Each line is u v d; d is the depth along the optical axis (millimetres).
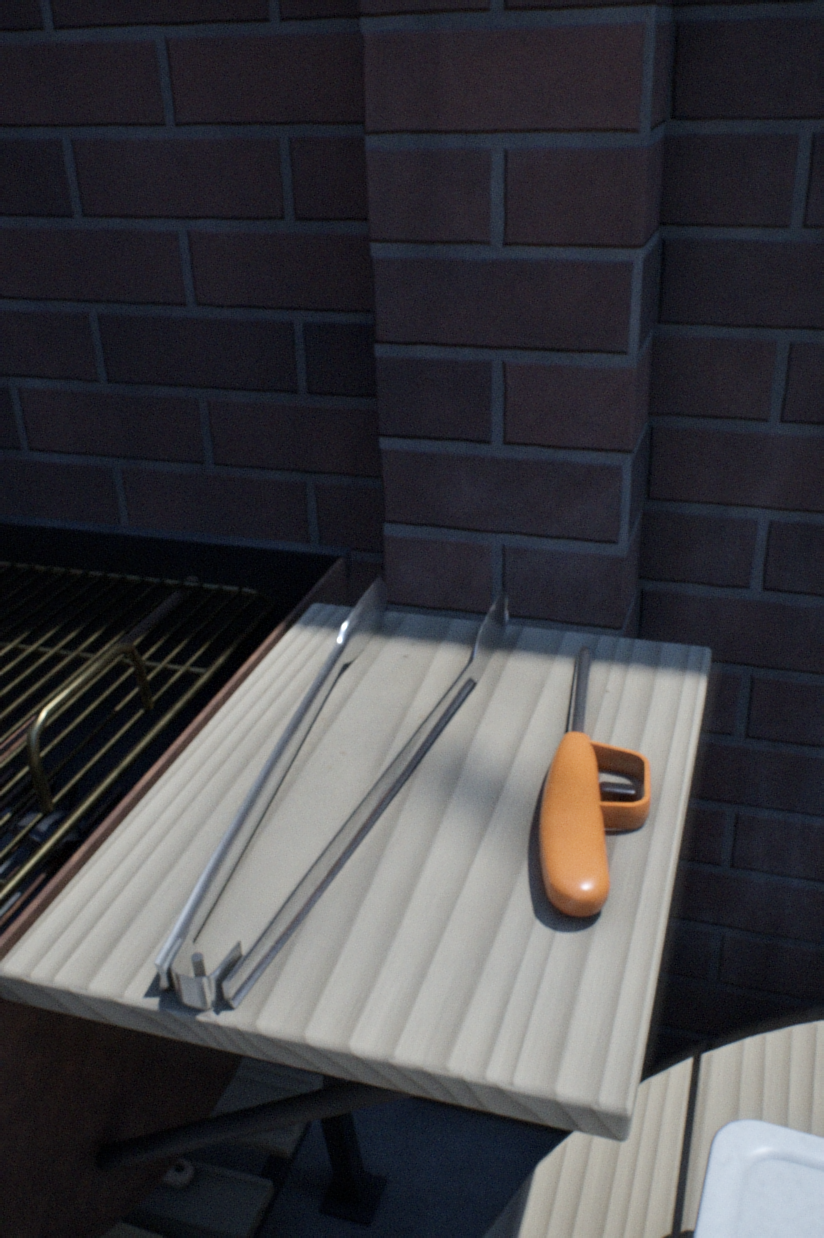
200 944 549
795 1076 718
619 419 983
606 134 889
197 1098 786
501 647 803
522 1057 483
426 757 684
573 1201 644
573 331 962
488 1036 493
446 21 887
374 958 537
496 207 937
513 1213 639
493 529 1063
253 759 688
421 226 961
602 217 916
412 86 915
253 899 576
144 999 519
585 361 970
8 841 992
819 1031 749
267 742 704
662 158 978
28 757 667
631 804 609
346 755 689
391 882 585
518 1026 498
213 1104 812
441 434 1037
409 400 1032
